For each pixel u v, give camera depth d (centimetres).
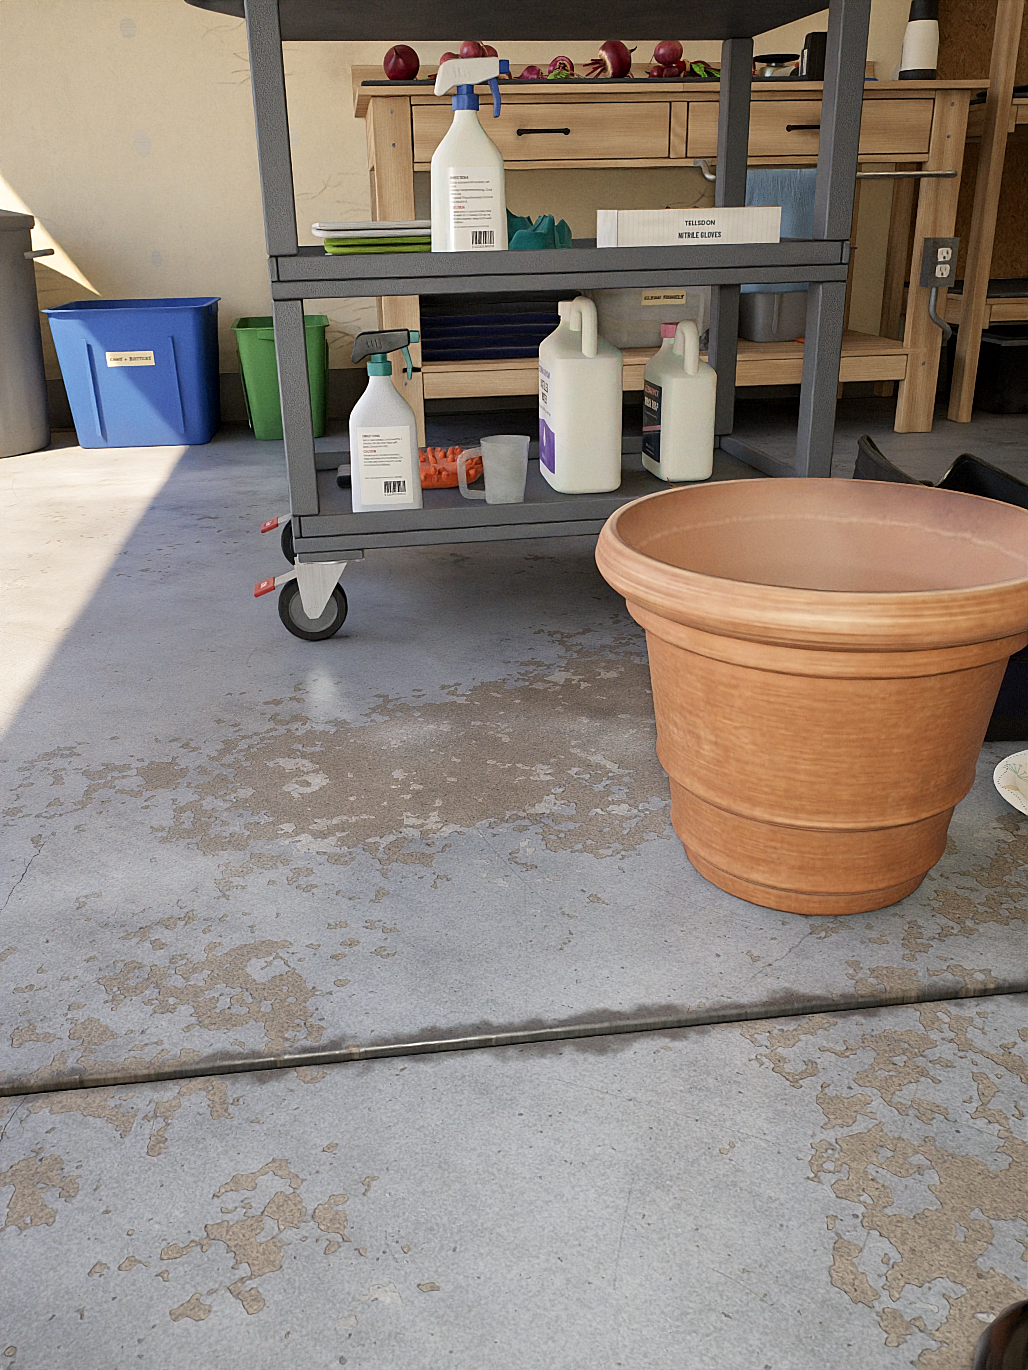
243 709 147.8
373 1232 71.9
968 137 316.8
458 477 187.0
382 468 168.2
